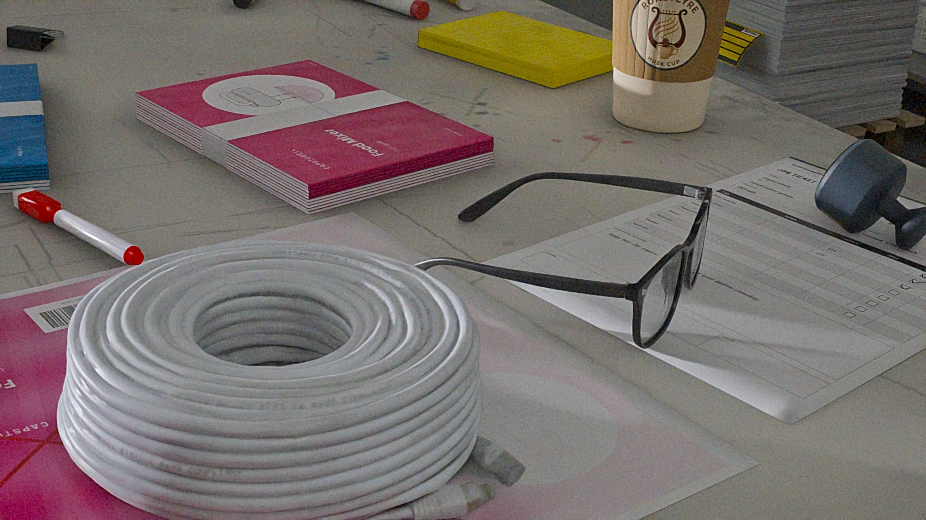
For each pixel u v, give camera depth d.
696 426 0.591
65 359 0.616
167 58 1.061
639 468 0.558
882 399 0.620
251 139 0.844
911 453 0.578
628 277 0.727
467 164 0.861
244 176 0.833
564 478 0.549
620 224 0.795
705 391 0.620
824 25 3.067
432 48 1.110
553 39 1.106
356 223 0.778
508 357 0.640
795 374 0.637
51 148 0.867
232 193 0.811
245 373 0.499
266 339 0.586
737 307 0.700
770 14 3.033
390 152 0.834
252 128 0.862
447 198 0.820
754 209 0.826
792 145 0.940
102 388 0.493
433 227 0.778
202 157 0.864
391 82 1.029
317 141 0.846
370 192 0.814
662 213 0.813
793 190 0.859
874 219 0.793
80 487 0.524
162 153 0.868
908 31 3.226
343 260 0.594
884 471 0.564
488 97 1.006
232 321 0.574
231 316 0.573
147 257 0.723
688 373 0.634
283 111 0.895
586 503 0.533
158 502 0.486
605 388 0.617
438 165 0.844
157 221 0.768
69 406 0.521
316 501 0.480
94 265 0.711
